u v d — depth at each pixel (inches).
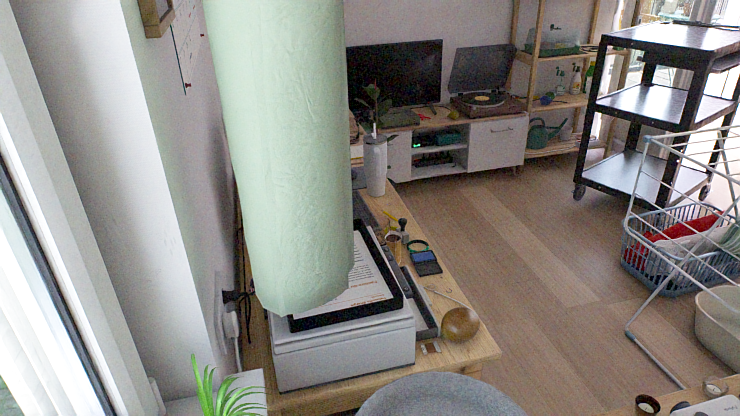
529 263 102.32
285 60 24.02
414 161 134.63
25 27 20.15
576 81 141.19
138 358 26.91
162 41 29.91
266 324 47.11
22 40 18.59
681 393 52.79
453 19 128.33
